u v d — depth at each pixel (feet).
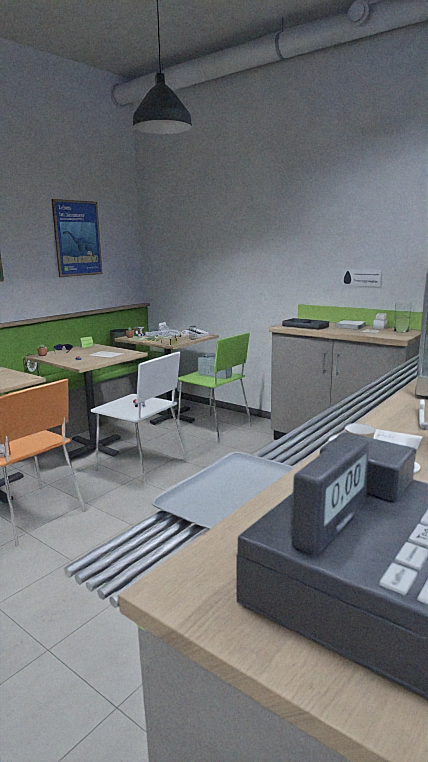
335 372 10.733
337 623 2.209
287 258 12.552
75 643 6.144
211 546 3.141
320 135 11.291
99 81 13.554
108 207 14.485
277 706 2.106
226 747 2.522
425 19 8.980
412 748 1.830
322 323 11.157
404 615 1.984
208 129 13.153
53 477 10.706
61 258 13.412
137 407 10.622
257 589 2.481
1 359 12.339
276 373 11.875
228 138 12.832
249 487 4.608
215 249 13.911
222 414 14.526
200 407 15.199
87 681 5.588
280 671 2.195
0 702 5.324
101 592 3.275
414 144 10.098
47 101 12.435
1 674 5.689
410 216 10.473
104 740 4.891
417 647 1.979
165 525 4.068
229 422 13.854
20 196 12.275
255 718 2.321
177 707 2.725
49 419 8.428
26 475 10.822
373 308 11.441
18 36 11.230
